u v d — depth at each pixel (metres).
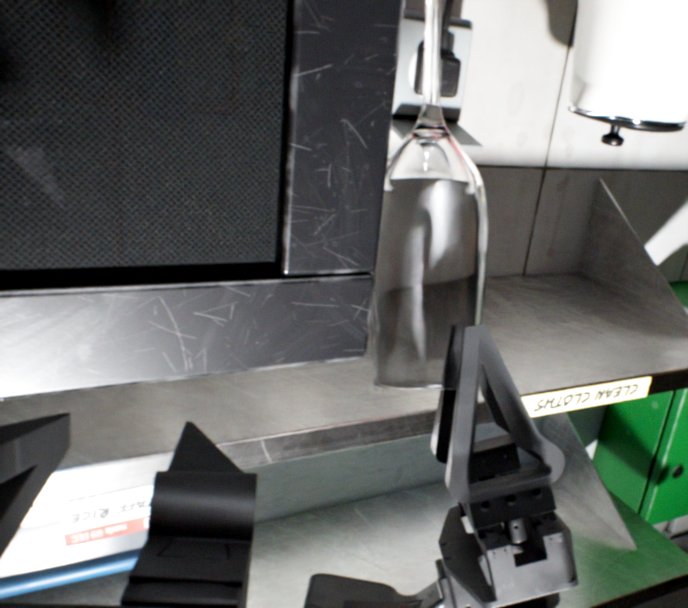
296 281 0.333
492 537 0.344
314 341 0.350
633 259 0.975
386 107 0.321
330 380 0.667
